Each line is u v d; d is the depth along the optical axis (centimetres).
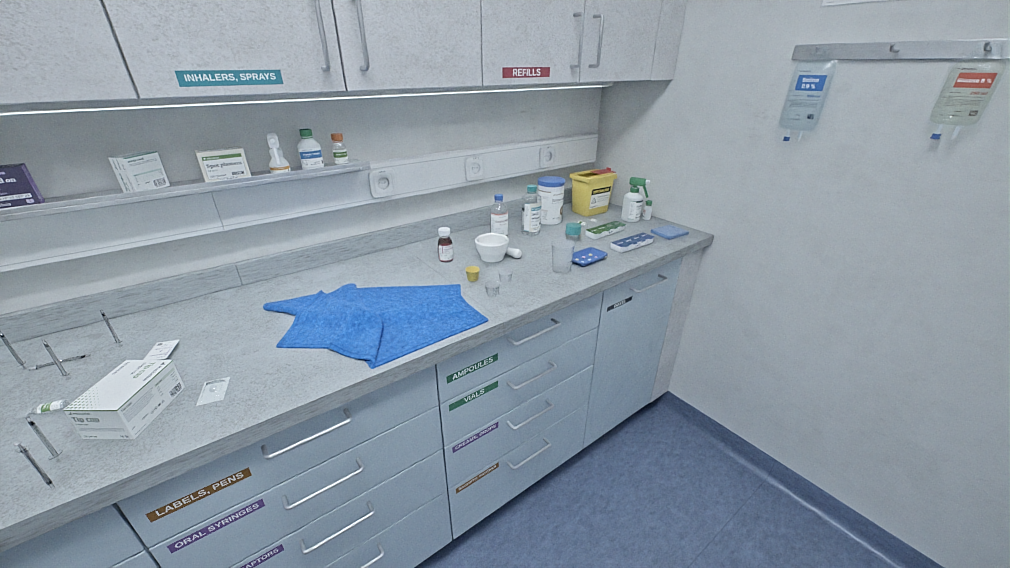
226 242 115.8
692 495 158.6
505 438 129.0
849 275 125.2
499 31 104.2
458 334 98.6
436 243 148.5
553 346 125.6
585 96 174.1
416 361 91.3
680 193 162.1
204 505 77.6
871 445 133.2
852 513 143.5
